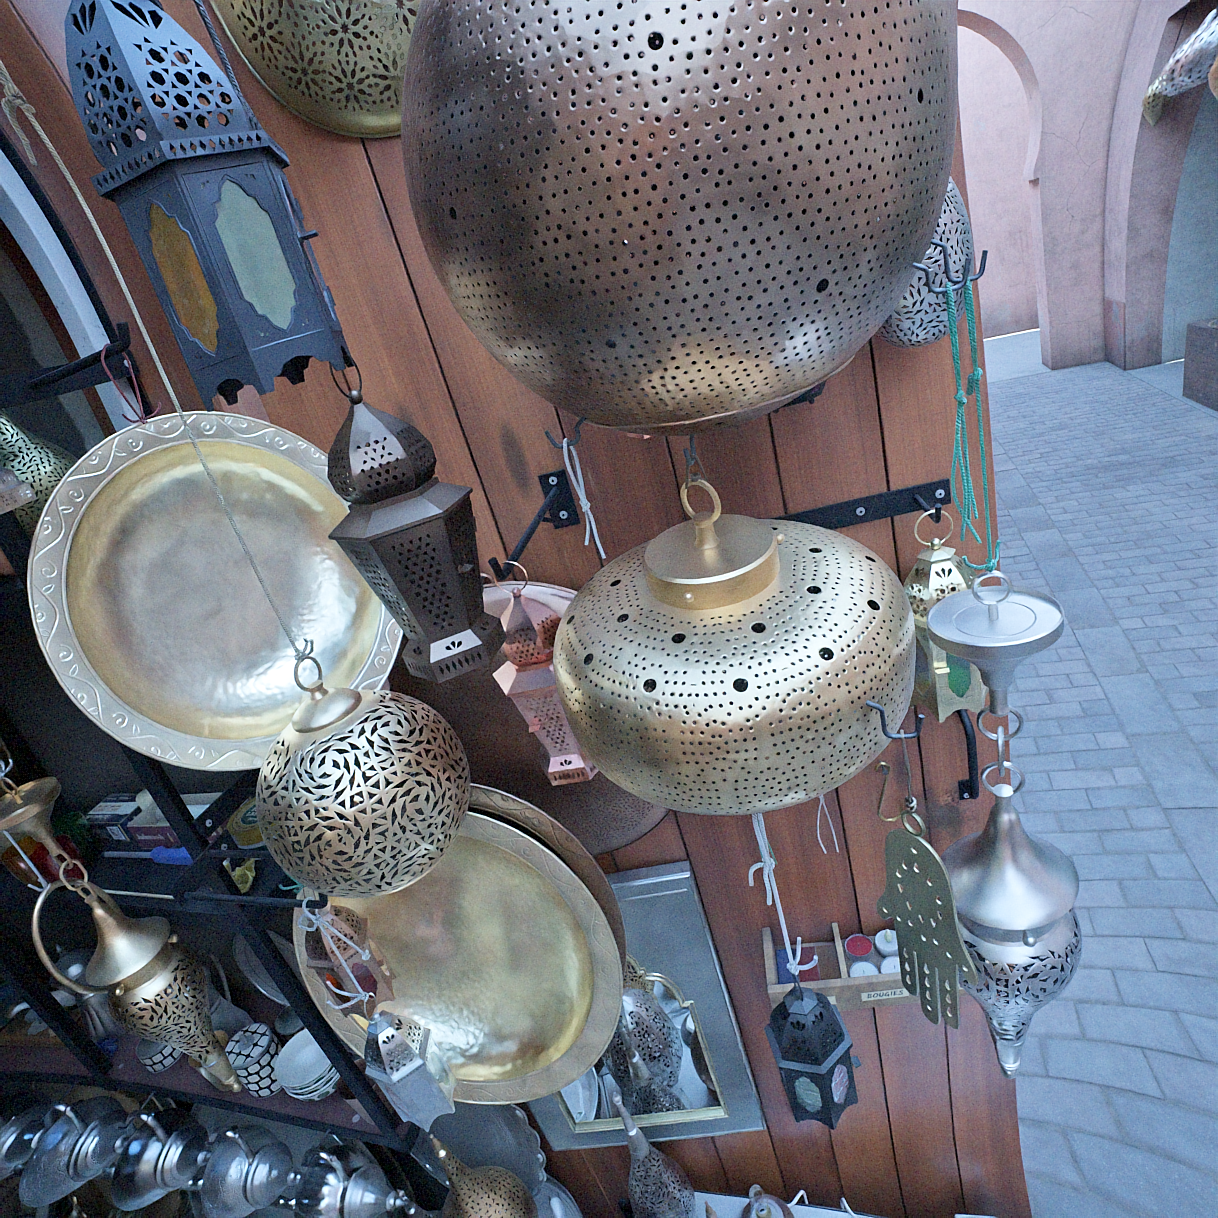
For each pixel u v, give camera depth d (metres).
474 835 0.804
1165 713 2.625
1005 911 0.542
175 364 0.796
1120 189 6.223
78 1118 1.338
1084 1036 1.738
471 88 0.317
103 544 0.689
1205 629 2.985
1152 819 2.233
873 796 0.953
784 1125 1.293
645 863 1.052
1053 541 4.074
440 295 0.748
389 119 0.667
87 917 1.531
